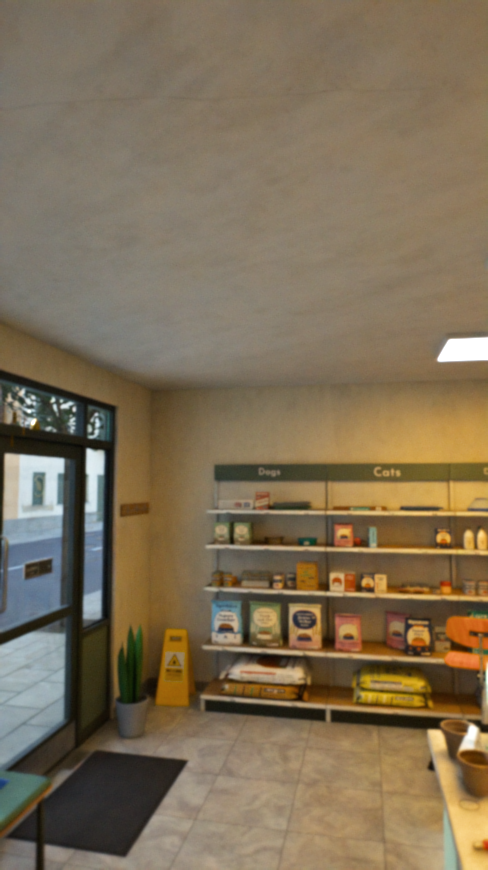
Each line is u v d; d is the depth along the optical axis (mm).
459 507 4677
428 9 1047
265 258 2239
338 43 1134
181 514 5212
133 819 3050
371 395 4944
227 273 2399
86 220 1912
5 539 3090
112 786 3393
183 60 1182
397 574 4734
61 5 1039
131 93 1284
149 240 2072
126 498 4746
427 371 4454
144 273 2398
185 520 5199
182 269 2354
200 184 1683
